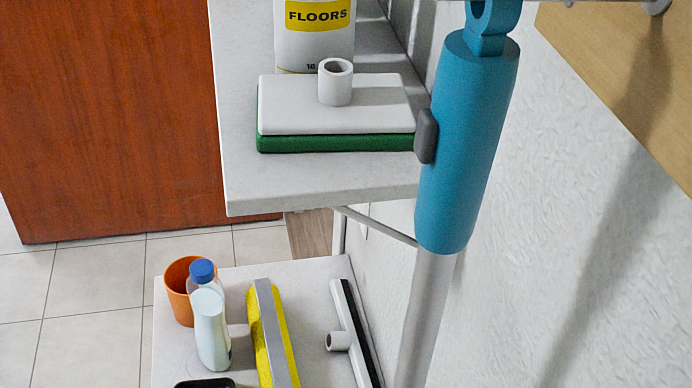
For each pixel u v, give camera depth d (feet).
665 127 0.851
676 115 0.828
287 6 1.780
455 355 1.972
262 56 2.097
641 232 1.015
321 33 1.831
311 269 3.535
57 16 5.578
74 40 5.751
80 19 5.635
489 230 1.616
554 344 1.336
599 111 1.096
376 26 2.296
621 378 1.108
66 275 6.964
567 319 1.273
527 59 1.332
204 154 6.872
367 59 2.113
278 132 1.667
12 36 5.616
